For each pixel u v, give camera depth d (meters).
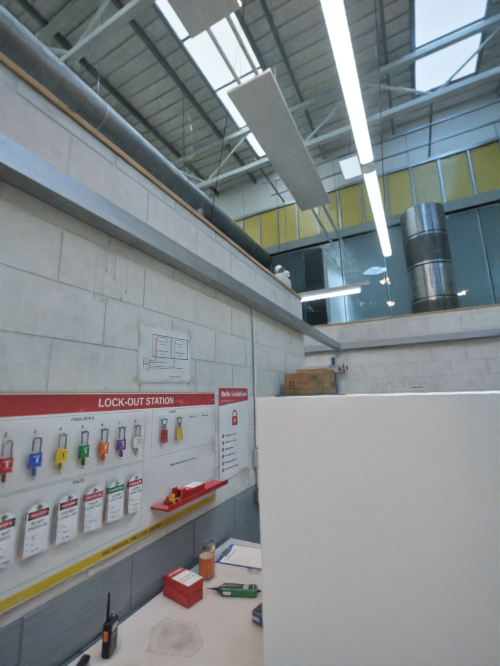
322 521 0.881
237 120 7.989
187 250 1.872
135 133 4.899
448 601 0.735
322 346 5.633
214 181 8.203
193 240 2.115
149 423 1.572
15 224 1.139
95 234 1.435
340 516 0.864
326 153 9.177
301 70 6.813
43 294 1.198
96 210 1.333
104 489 1.314
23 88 1.220
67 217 1.322
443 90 5.938
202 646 1.177
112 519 1.300
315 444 0.925
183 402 1.817
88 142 1.459
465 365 4.703
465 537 0.742
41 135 1.263
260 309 2.849
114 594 1.316
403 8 5.794
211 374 2.123
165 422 1.671
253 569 1.692
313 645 0.840
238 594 1.463
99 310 1.408
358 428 0.882
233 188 10.563
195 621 1.310
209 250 2.280
